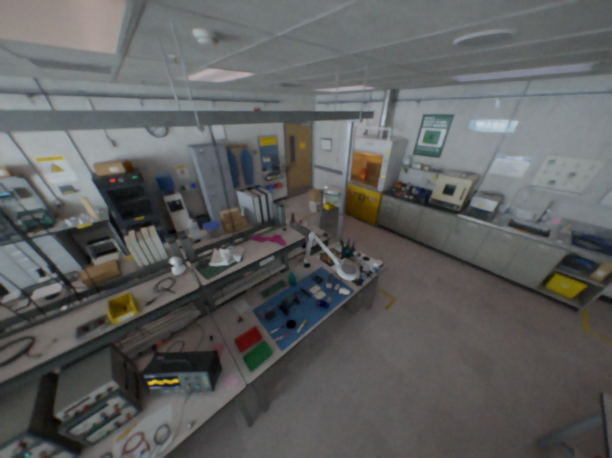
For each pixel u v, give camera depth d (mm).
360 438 1705
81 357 1159
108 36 1102
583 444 1687
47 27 991
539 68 1917
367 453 1631
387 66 1836
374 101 4239
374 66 1836
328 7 783
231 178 4399
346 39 1136
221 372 1410
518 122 2939
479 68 1938
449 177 3352
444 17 870
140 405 1255
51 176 3038
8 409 954
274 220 2055
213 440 1694
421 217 3859
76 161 3140
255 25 951
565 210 2902
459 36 1094
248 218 2041
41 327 1070
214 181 4187
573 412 1862
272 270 2172
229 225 1853
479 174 3474
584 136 2573
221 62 1697
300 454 1626
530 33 1059
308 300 1940
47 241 2885
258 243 1740
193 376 1227
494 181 3361
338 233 2887
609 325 2611
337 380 2066
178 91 3597
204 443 1679
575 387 2028
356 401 1919
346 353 2294
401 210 4116
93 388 1029
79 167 3185
